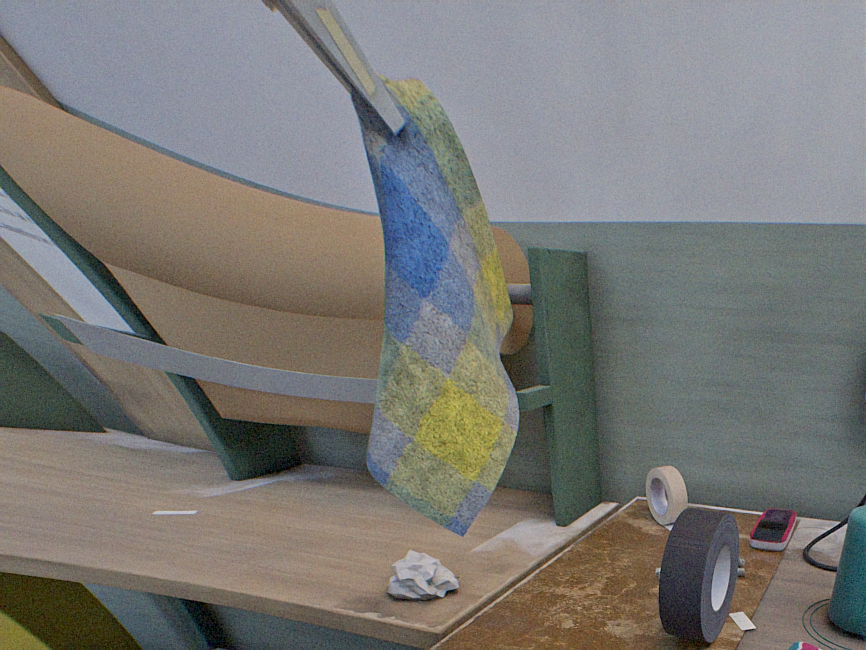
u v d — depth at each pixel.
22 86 1.066
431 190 0.375
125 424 1.370
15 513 0.934
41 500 0.985
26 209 0.998
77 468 1.132
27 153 0.913
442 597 0.762
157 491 1.074
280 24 0.921
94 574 0.814
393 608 0.735
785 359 0.905
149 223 0.898
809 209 0.802
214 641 1.644
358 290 0.843
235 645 1.683
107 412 1.365
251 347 0.963
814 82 0.746
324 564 0.840
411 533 0.947
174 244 0.900
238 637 1.661
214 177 0.897
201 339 0.977
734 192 0.818
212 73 0.978
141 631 1.757
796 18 0.734
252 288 0.896
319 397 0.924
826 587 0.775
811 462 0.967
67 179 0.909
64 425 1.315
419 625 0.701
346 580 0.798
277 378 0.930
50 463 1.136
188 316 0.963
